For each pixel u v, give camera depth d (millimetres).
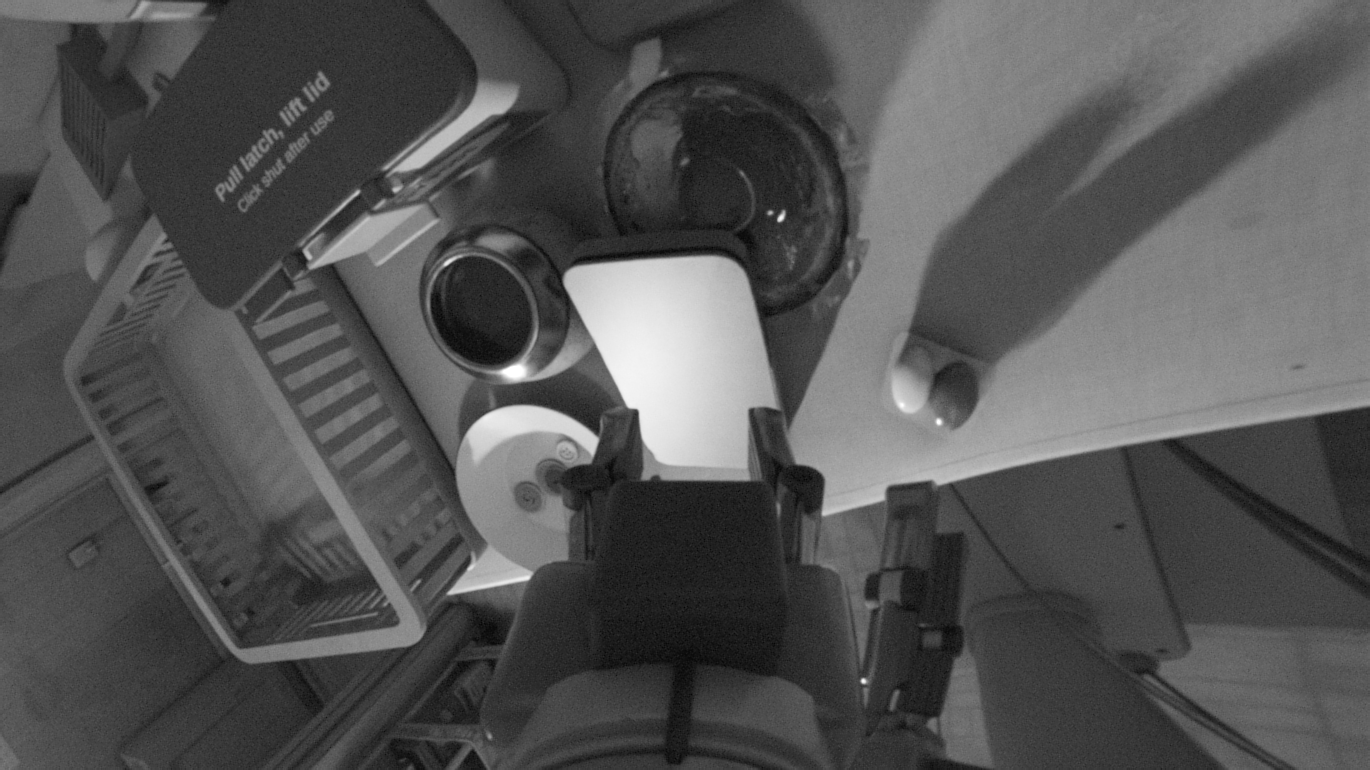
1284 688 812
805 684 94
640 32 210
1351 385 176
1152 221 174
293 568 627
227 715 2492
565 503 191
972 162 186
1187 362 184
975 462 236
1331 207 163
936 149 190
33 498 1182
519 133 286
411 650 1818
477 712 1887
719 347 247
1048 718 599
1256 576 666
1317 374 177
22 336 1185
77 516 2575
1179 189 170
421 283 304
